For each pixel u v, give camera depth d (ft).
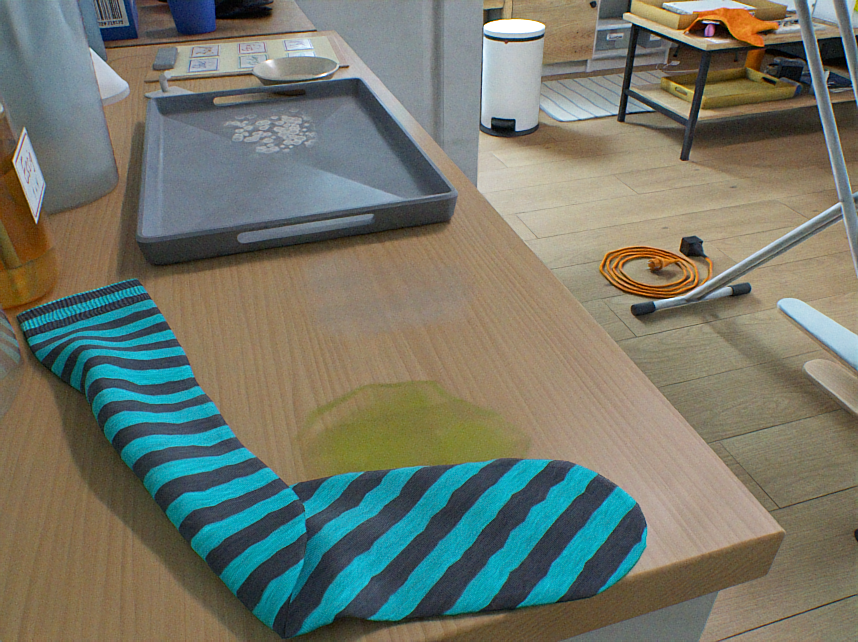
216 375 1.109
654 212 7.815
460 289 1.310
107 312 1.250
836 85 9.770
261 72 2.401
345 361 1.134
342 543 0.801
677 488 0.902
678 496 0.891
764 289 6.455
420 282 1.333
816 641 3.634
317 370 1.116
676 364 5.559
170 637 0.743
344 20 5.340
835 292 6.393
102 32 3.009
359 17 5.361
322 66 2.466
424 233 1.500
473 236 1.485
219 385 1.089
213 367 1.127
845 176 4.271
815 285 6.498
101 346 1.107
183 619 0.760
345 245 1.461
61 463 0.956
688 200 8.058
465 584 0.779
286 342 1.180
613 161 9.064
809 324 5.329
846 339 5.164
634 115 10.549
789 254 6.986
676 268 6.793
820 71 4.301
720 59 13.108
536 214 7.823
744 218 7.656
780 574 3.966
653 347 5.749
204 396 1.046
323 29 5.332
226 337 1.195
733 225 7.523
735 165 8.890
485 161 9.135
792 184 8.378
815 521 4.267
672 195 8.177
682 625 0.930
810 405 5.134
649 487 0.904
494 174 8.775
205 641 0.739
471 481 0.895
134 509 0.888
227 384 1.090
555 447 0.966
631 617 0.843
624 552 0.814
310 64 2.487
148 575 0.807
